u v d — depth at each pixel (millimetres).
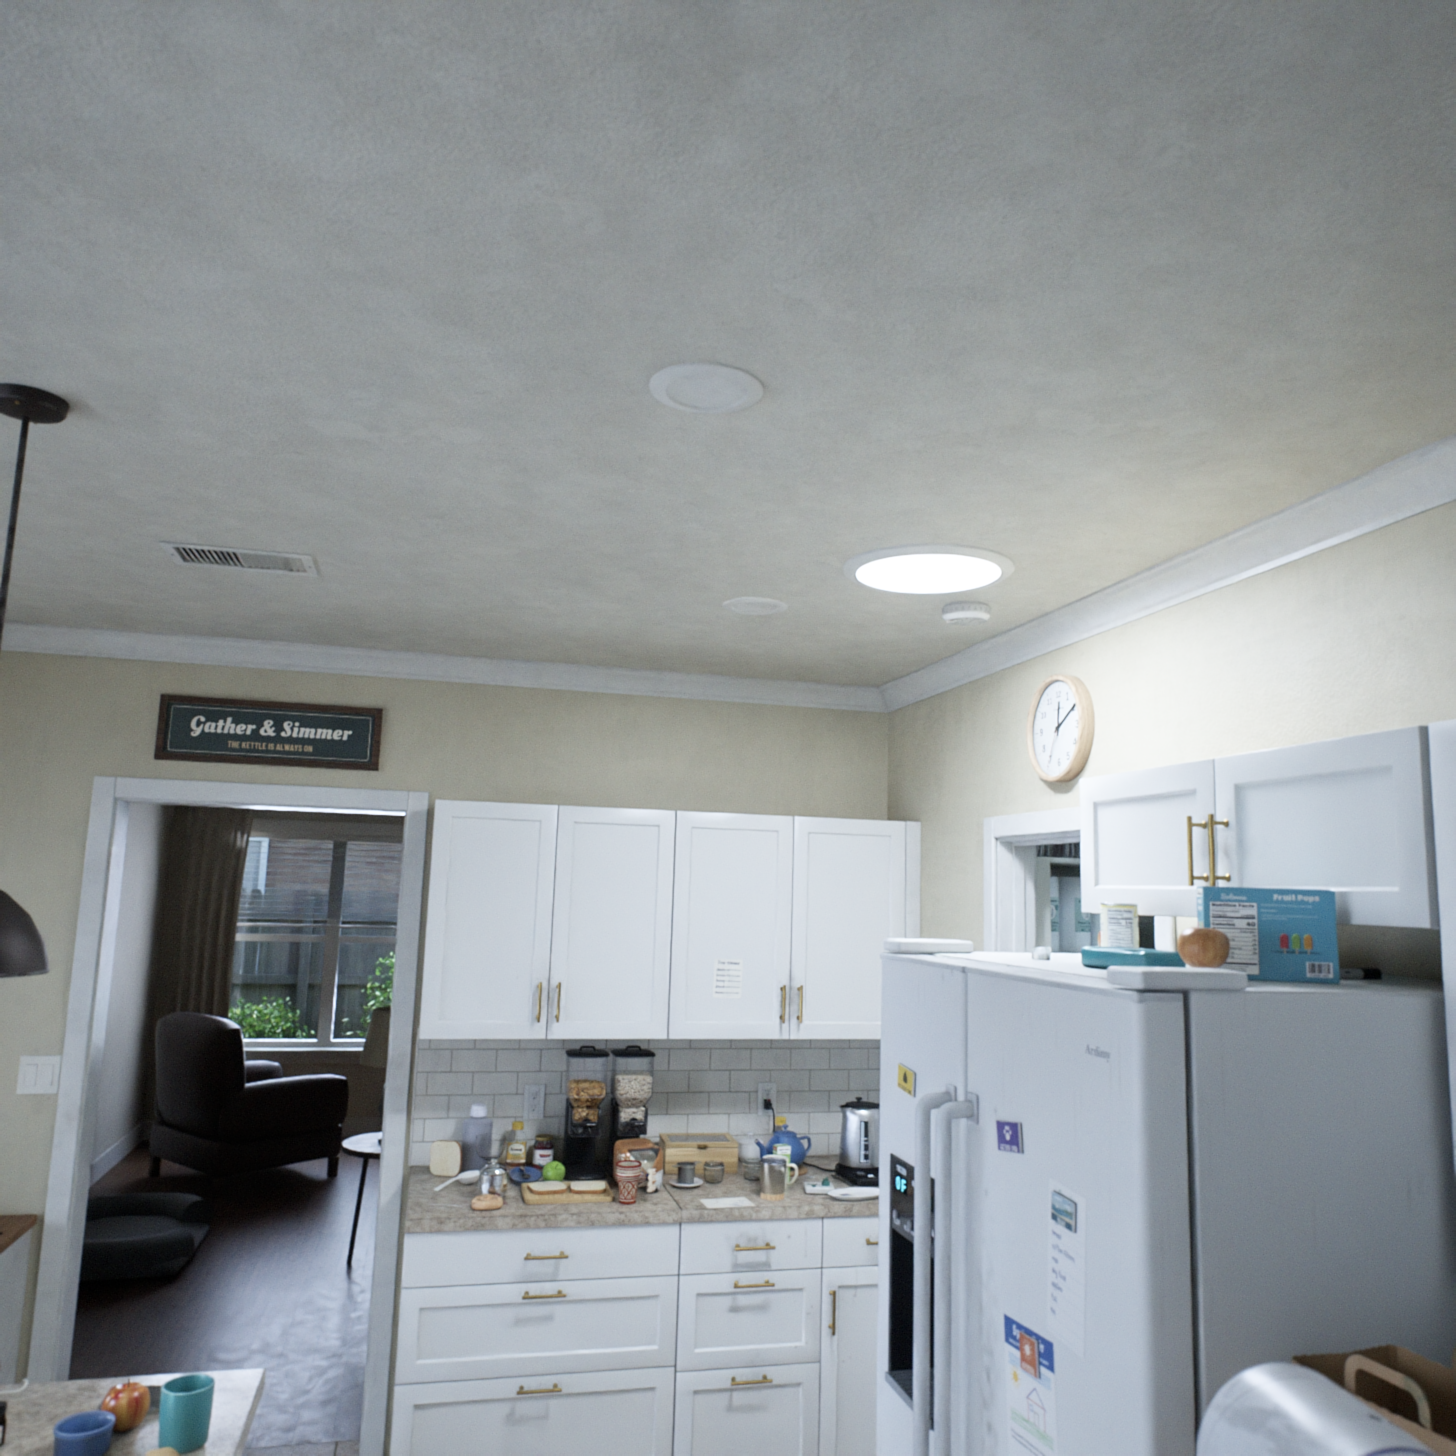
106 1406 1979
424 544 2776
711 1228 3509
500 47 1119
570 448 2139
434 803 4094
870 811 4488
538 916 3810
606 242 1452
